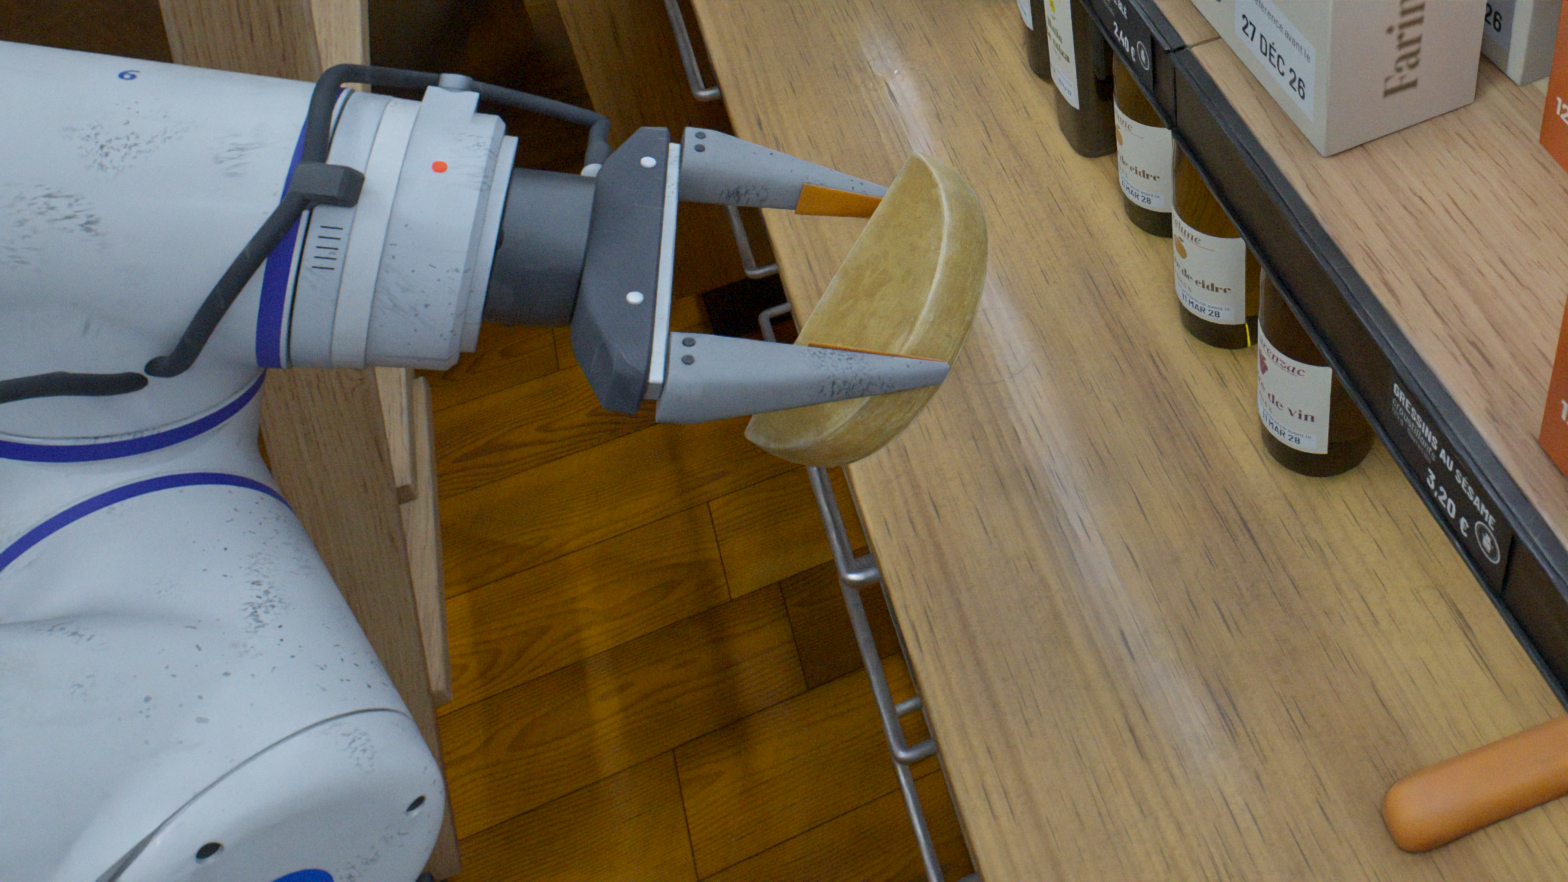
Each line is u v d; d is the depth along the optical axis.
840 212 0.640
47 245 0.450
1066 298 0.913
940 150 1.021
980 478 0.807
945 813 1.429
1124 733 0.695
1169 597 0.751
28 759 0.379
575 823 1.419
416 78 0.563
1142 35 0.545
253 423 0.536
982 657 0.724
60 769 0.384
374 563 1.110
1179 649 0.728
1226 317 0.851
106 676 0.406
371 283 0.489
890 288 0.599
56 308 0.457
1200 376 0.865
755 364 0.530
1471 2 0.468
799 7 1.152
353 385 1.016
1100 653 0.726
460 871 1.356
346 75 0.519
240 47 0.856
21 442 0.469
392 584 1.129
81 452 0.477
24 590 0.448
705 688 1.528
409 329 0.501
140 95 0.477
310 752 0.416
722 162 0.615
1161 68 0.539
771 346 0.541
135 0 1.555
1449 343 0.414
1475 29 0.476
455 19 2.041
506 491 1.717
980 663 0.722
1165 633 0.735
